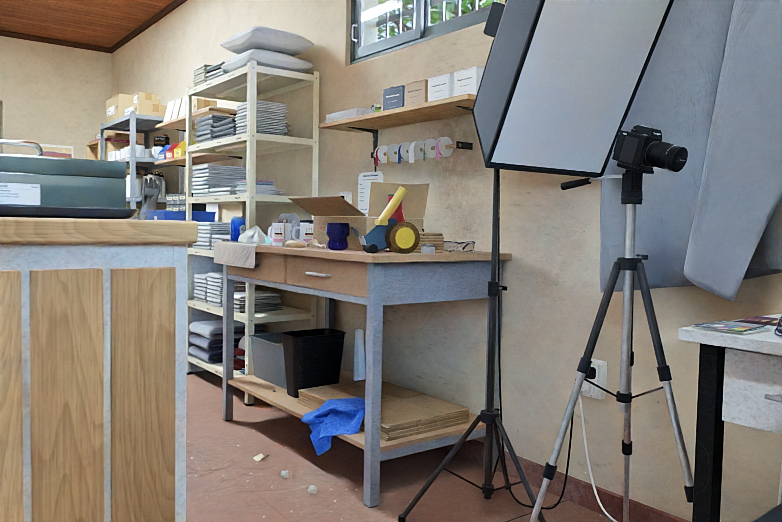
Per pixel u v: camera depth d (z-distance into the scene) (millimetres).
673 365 2052
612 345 2224
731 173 1703
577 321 2335
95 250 828
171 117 5006
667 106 1954
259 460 2699
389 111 2775
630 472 2177
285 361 2932
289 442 2932
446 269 2420
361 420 2440
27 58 6514
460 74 2518
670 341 2059
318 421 2531
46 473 801
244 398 3646
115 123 5383
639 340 2144
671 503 2065
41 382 792
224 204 4733
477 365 2733
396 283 2288
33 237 776
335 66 3549
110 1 5461
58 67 6680
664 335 2075
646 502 2133
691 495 1659
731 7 1838
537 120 1853
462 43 2772
